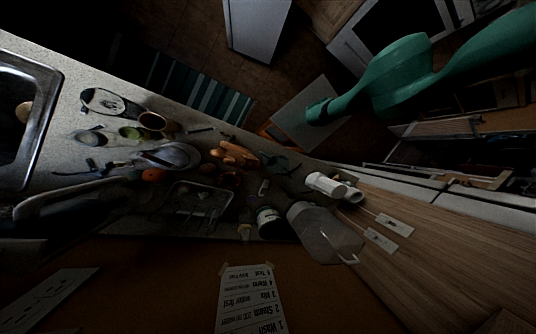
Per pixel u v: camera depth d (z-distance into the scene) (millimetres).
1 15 647
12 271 171
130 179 375
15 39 242
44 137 295
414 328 351
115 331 194
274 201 575
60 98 283
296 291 356
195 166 408
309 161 560
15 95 370
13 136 394
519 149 1804
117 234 327
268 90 1212
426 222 426
